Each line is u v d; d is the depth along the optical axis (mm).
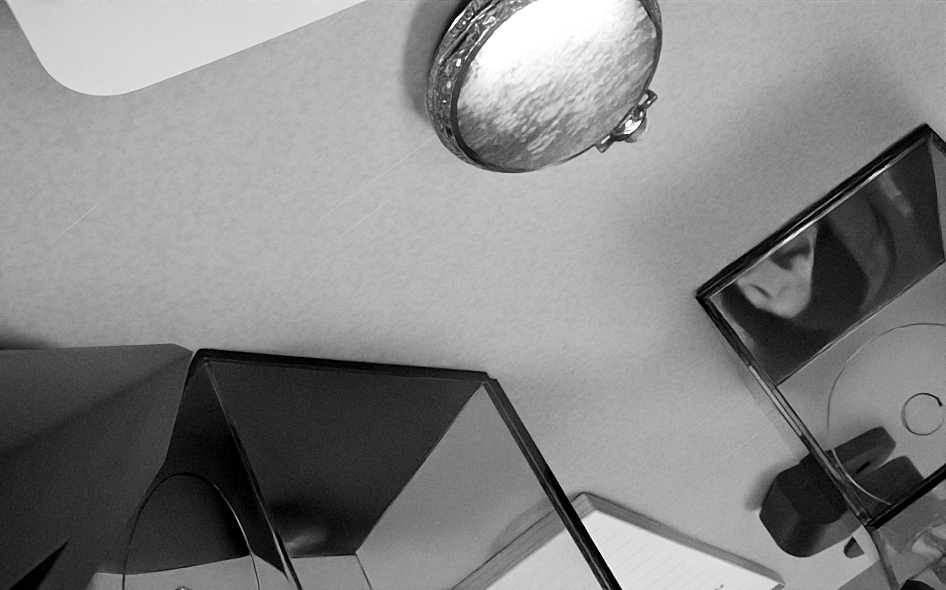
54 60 140
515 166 202
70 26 137
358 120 190
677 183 244
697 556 407
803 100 243
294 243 205
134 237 187
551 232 237
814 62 234
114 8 139
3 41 148
